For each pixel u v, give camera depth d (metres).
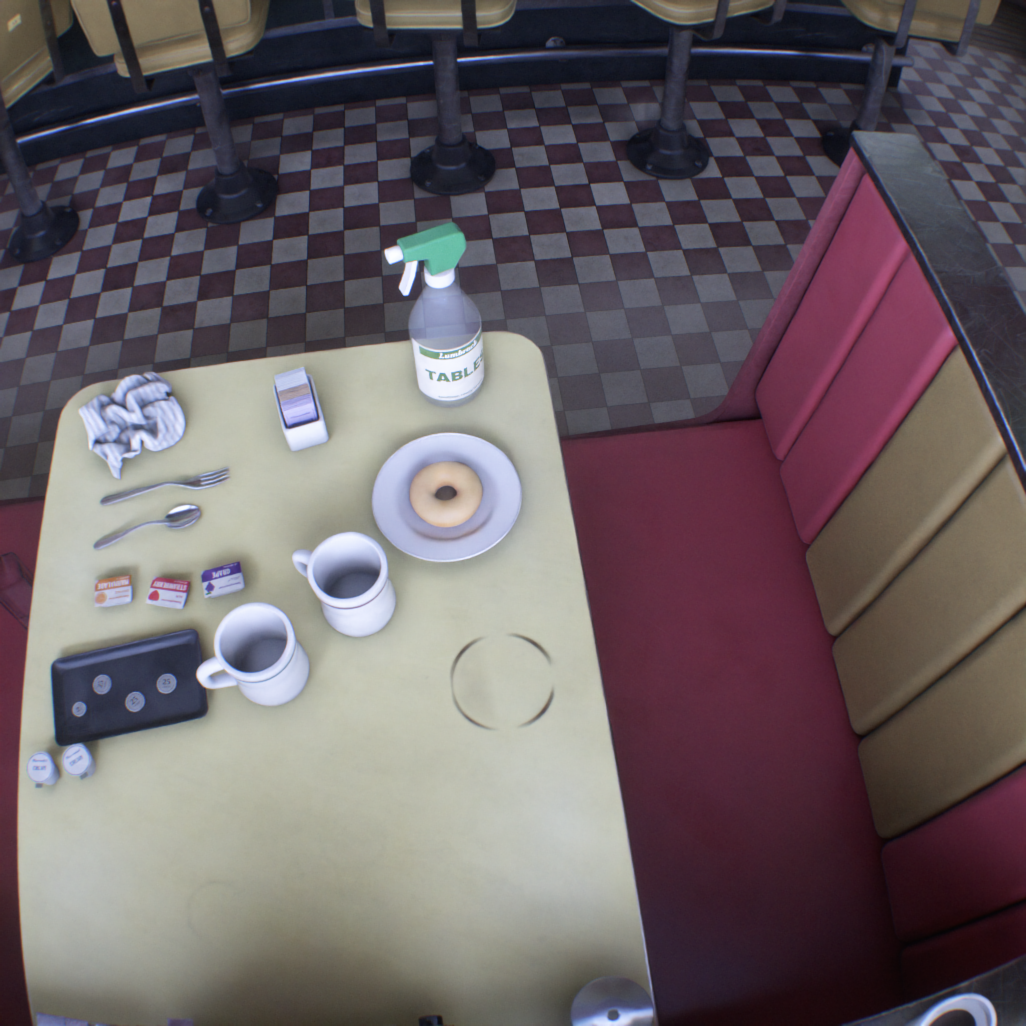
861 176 1.167
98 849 0.951
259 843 0.962
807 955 1.141
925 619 1.066
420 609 1.107
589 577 1.450
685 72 2.400
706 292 2.383
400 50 2.705
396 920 0.920
